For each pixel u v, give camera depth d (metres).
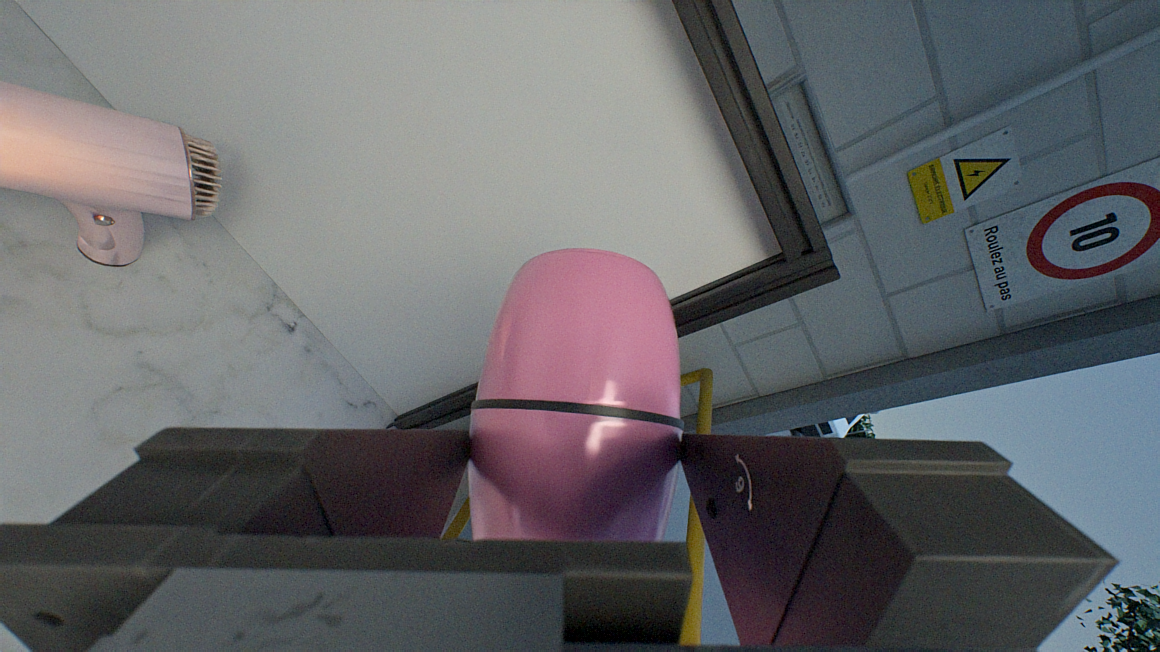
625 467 0.129
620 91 0.314
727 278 0.356
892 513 0.053
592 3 0.291
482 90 0.345
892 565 0.050
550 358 0.136
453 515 1.549
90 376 0.396
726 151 0.314
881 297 1.162
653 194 0.347
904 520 0.052
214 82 0.422
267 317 0.540
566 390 0.132
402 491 0.093
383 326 0.541
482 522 0.137
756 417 1.384
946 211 1.008
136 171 0.326
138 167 0.326
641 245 0.374
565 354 0.136
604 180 0.353
